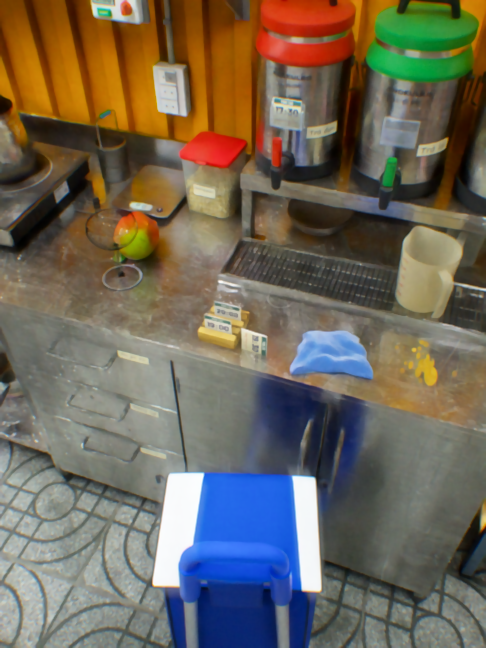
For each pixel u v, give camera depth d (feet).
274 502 3.433
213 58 4.902
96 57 5.274
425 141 3.804
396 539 4.725
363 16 4.276
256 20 4.561
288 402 3.990
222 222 4.981
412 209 4.076
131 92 5.390
